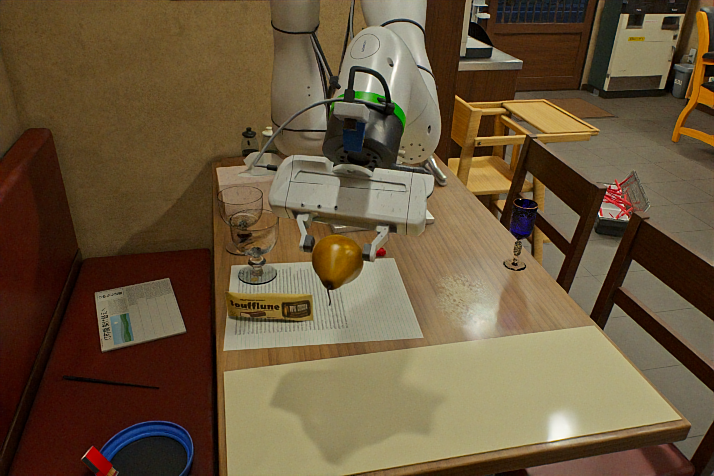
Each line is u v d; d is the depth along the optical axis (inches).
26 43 59.91
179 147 68.43
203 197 72.02
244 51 64.90
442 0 66.47
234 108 67.66
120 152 67.23
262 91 67.42
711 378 45.63
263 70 66.32
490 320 43.34
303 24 46.46
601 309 56.64
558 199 131.17
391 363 38.70
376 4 39.89
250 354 39.29
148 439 47.07
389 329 42.05
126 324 59.76
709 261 45.93
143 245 73.33
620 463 45.73
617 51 199.65
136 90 64.39
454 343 40.70
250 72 66.12
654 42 201.06
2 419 44.54
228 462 31.38
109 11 60.16
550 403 35.86
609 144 164.87
